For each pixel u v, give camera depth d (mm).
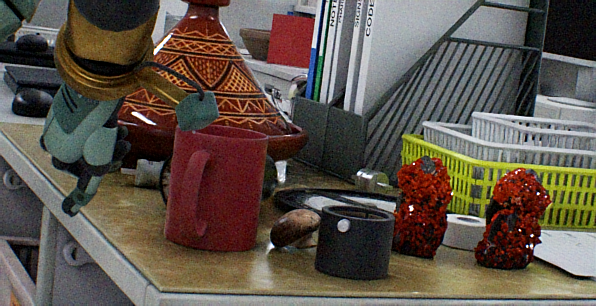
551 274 1139
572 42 3907
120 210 1170
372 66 1545
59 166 857
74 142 840
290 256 1073
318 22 1670
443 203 1135
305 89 1693
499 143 1379
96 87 788
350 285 994
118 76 790
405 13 1556
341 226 1004
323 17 1669
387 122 1566
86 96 803
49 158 1413
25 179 1397
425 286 1025
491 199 1157
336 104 1610
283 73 4974
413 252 1142
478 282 1066
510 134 1444
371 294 981
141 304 936
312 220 1090
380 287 1001
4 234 1651
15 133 1571
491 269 1128
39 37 2668
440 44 1551
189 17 1507
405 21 1558
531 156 1399
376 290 989
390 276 1046
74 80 788
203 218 1048
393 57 1557
